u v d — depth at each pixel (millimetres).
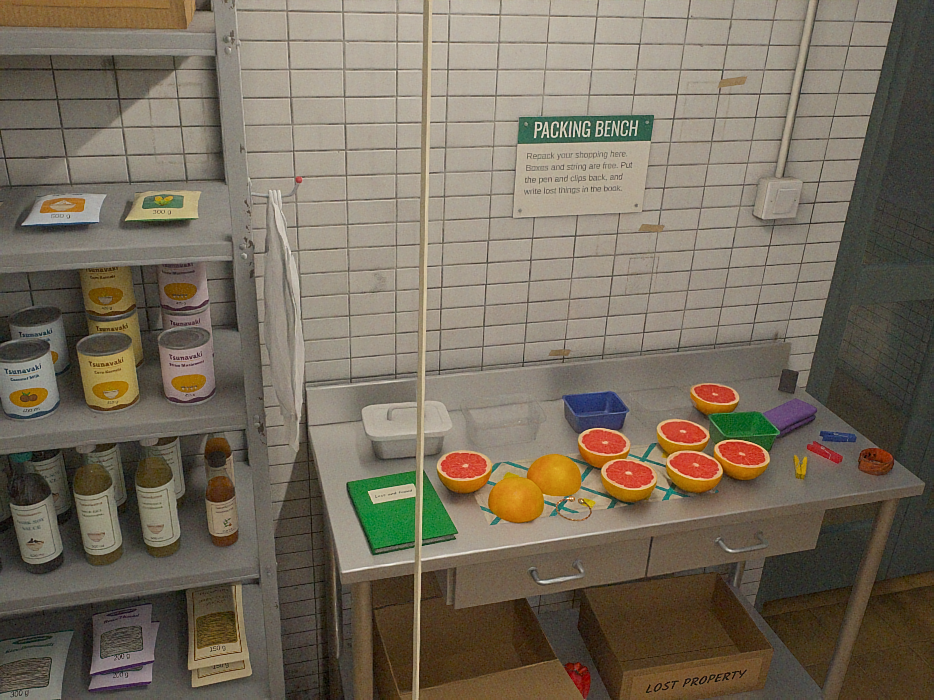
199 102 1558
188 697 1718
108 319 1492
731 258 2022
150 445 1492
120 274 1475
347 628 2185
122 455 1812
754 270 2055
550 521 1595
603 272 1943
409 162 1712
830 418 1989
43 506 1476
